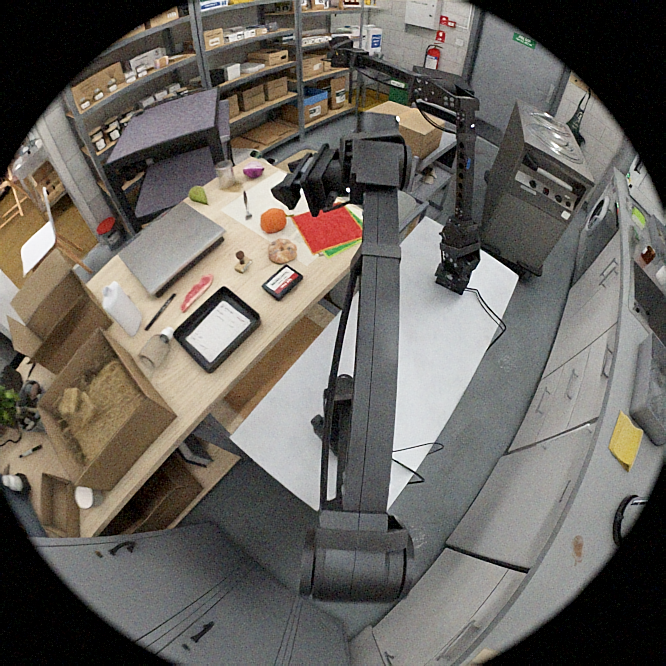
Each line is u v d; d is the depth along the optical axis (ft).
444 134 4.949
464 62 7.560
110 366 2.299
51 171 7.771
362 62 2.324
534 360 5.815
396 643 2.547
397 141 1.184
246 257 3.022
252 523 4.507
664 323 3.018
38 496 1.878
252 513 4.586
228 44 4.733
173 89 5.283
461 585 2.739
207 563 2.890
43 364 2.119
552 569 1.699
